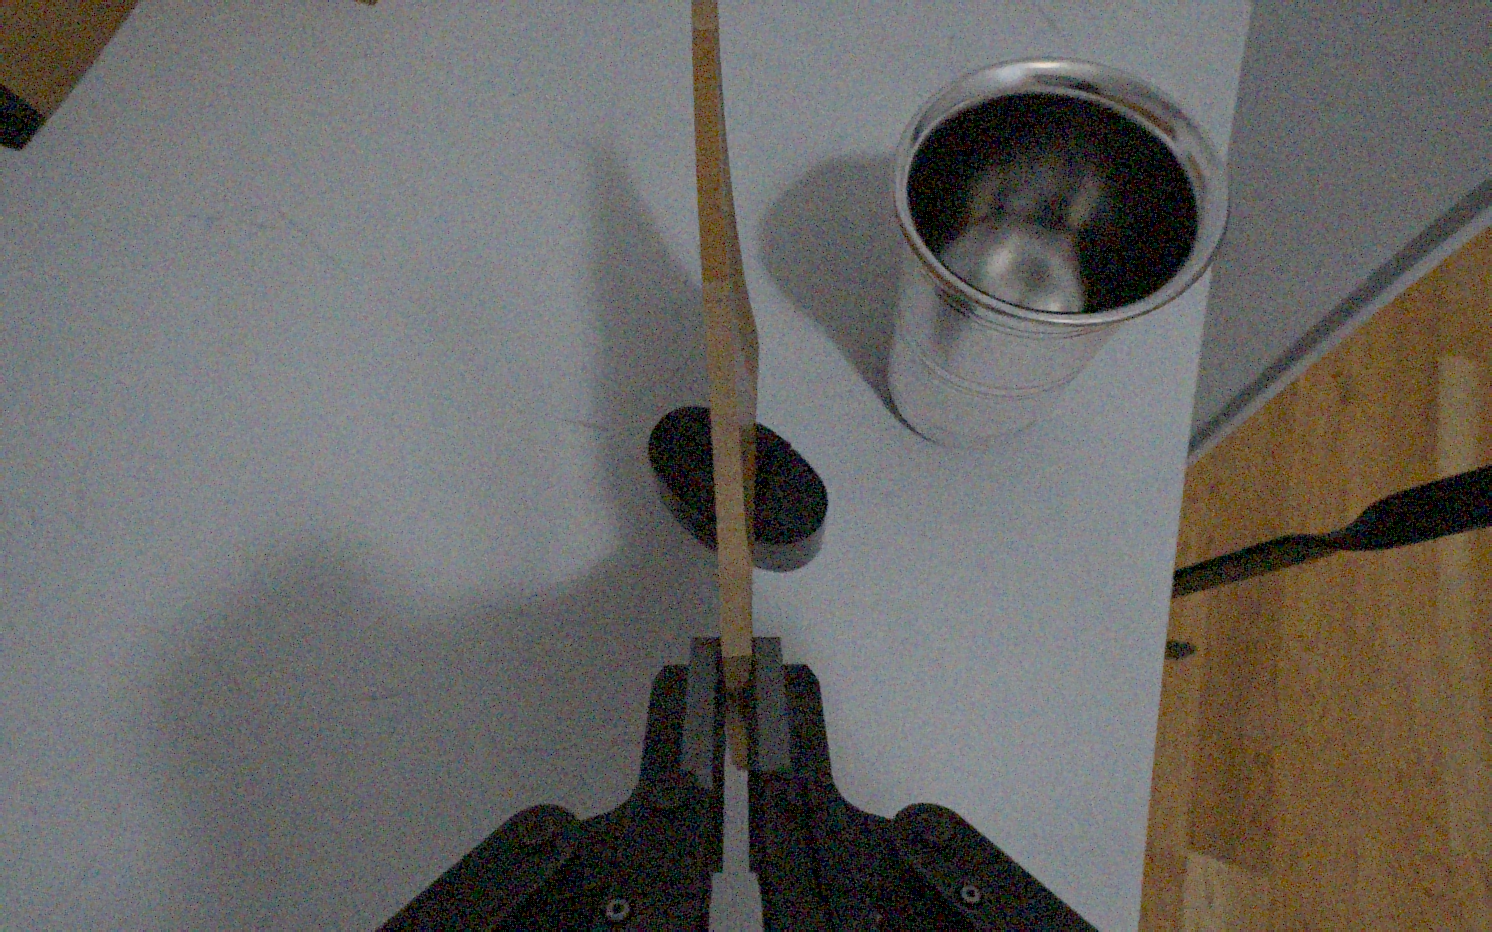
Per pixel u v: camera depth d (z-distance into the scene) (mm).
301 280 314
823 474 282
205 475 286
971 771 247
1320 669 912
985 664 258
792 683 163
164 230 323
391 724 255
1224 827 857
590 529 276
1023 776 246
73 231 324
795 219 321
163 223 325
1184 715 896
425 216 324
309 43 357
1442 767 877
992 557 270
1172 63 343
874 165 329
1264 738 887
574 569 271
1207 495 985
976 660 258
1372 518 361
